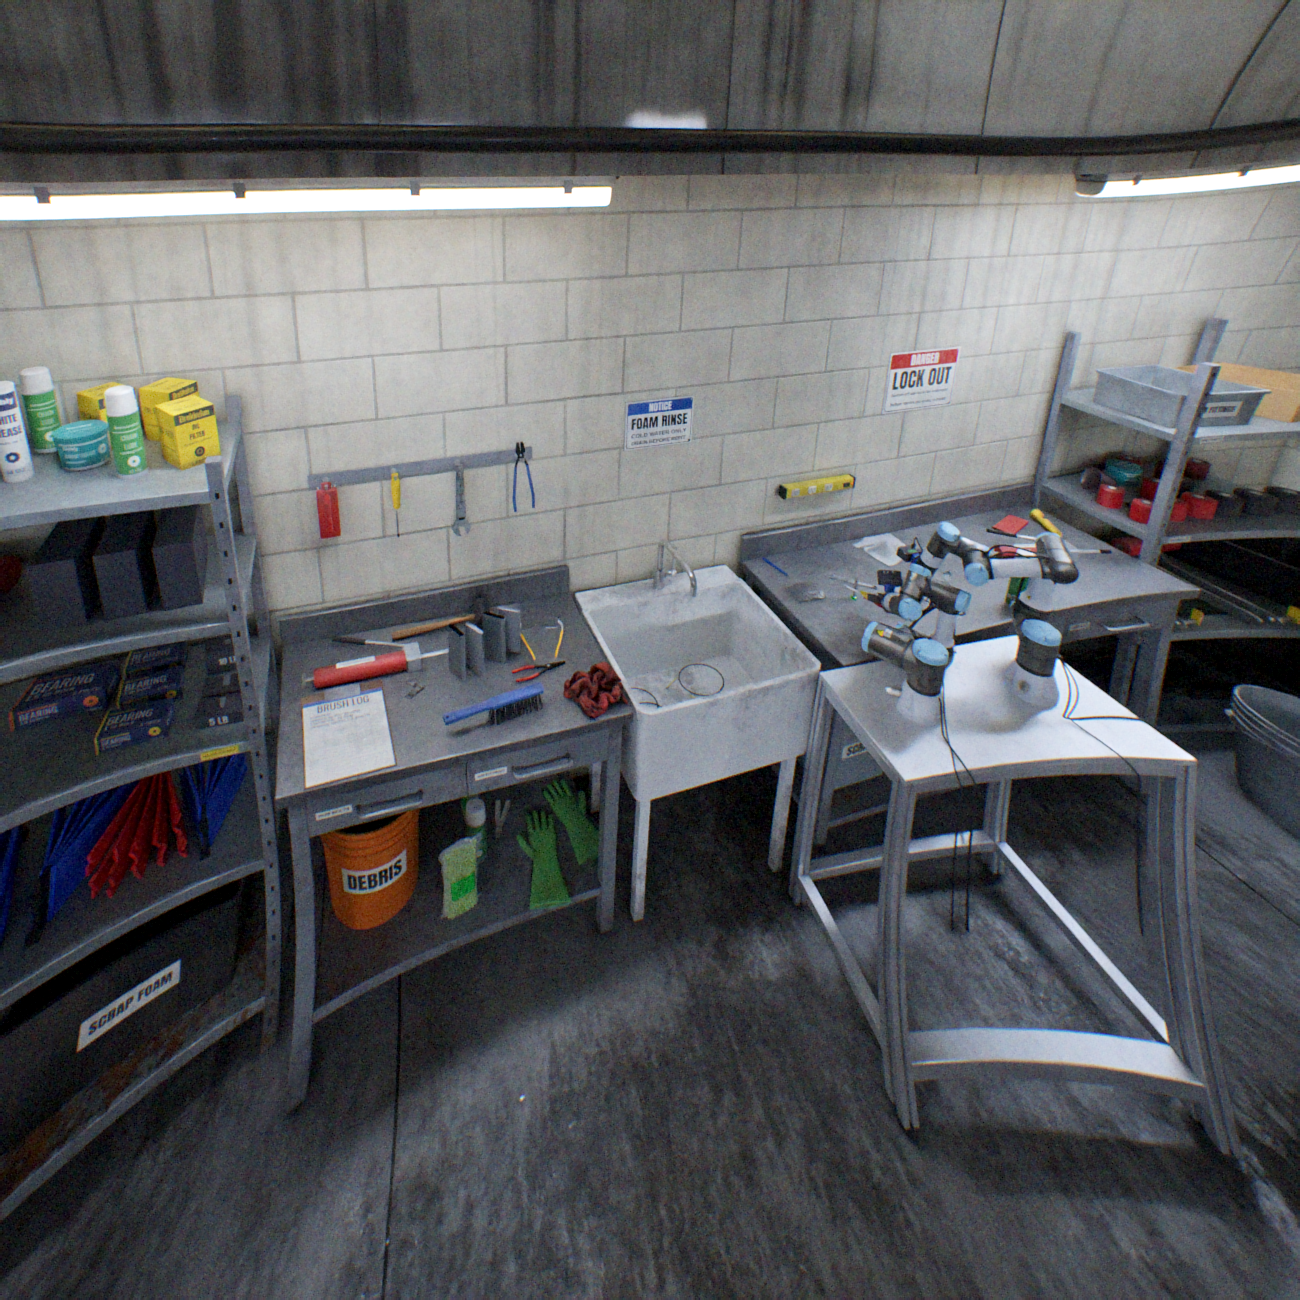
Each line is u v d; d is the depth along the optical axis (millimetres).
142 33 996
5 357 1843
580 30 1181
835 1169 2014
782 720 2252
